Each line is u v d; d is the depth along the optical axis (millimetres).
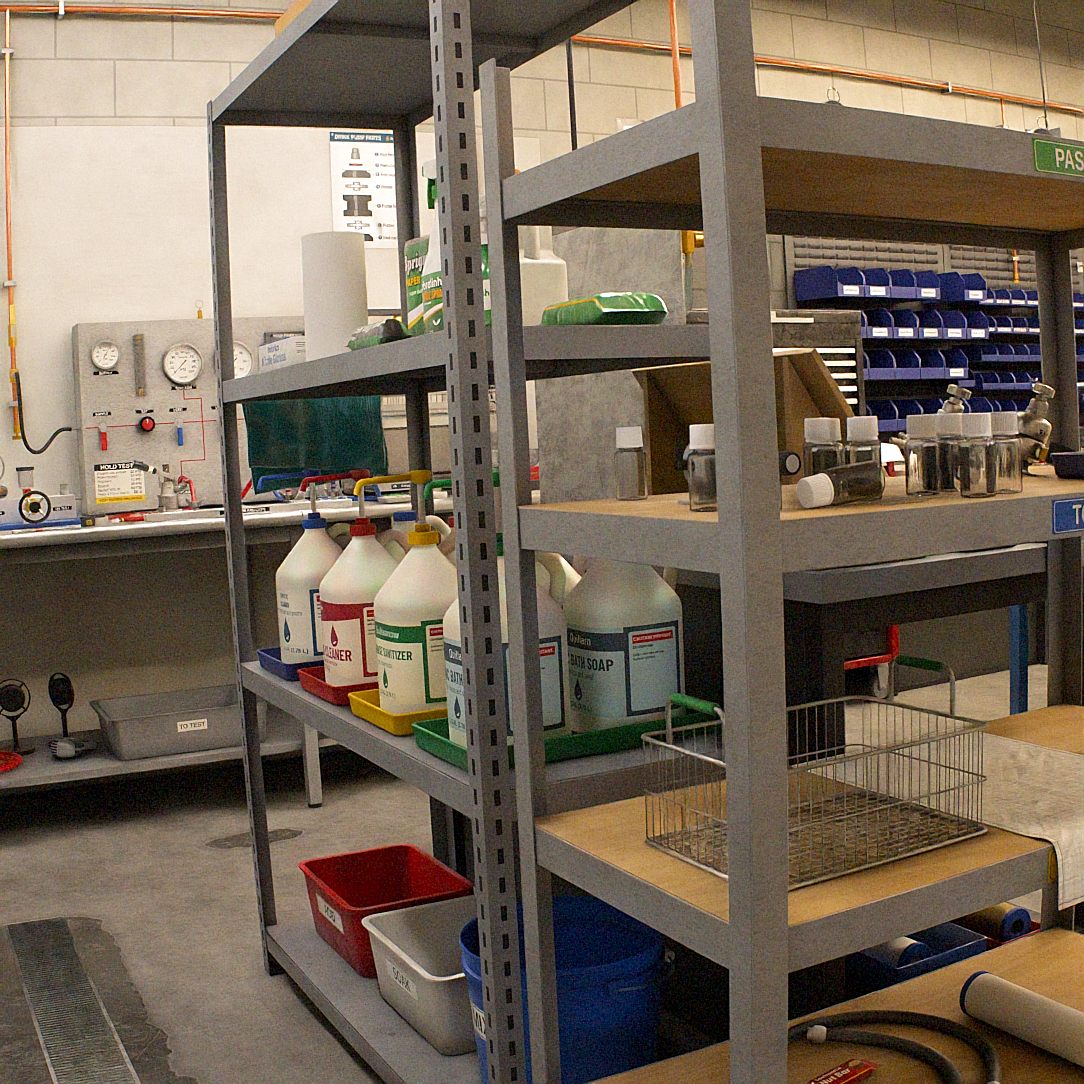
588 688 1880
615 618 1848
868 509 1200
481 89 1474
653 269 2564
